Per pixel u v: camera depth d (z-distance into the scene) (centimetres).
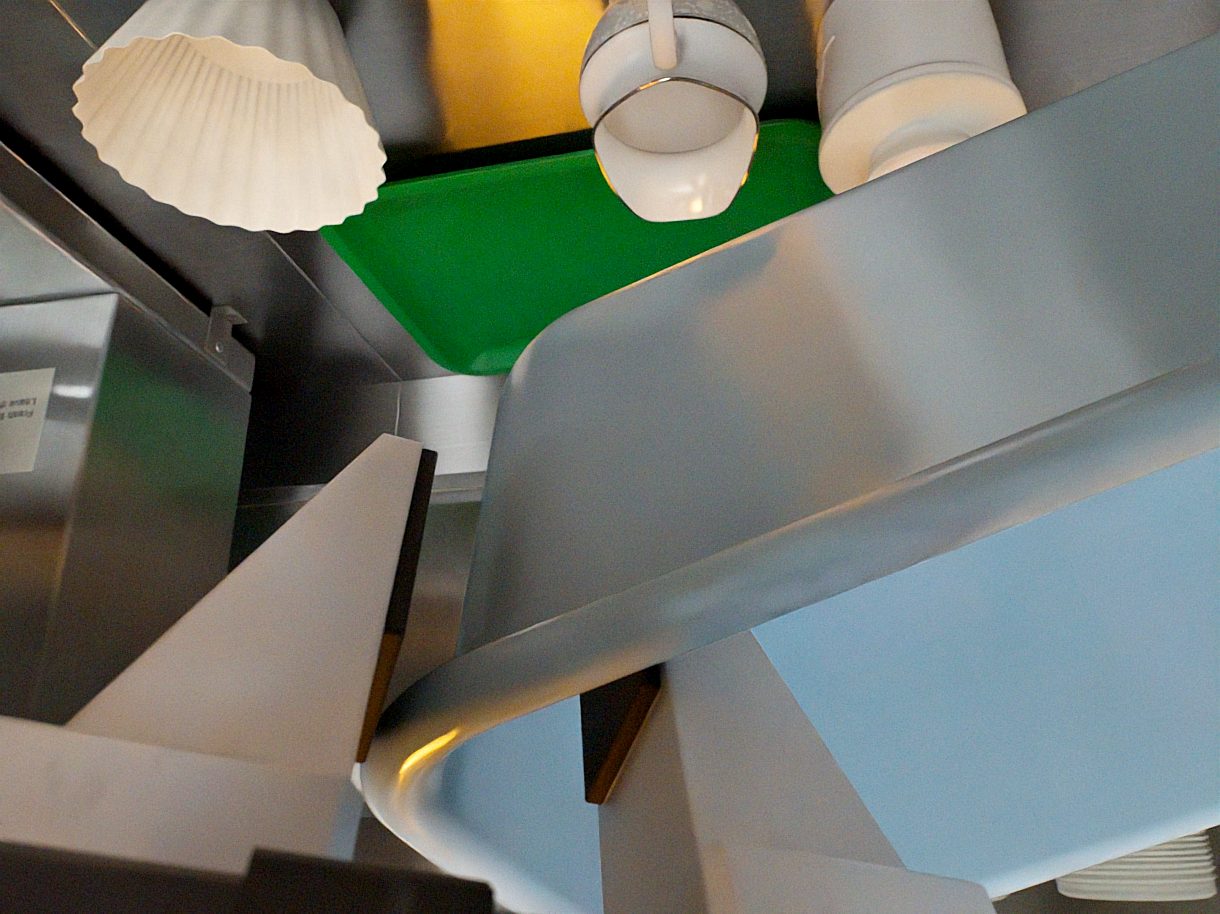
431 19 49.2
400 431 86.9
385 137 57.5
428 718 8.9
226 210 52.0
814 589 8.4
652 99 49.6
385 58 51.6
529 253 69.0
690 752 7.9
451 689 8.8
